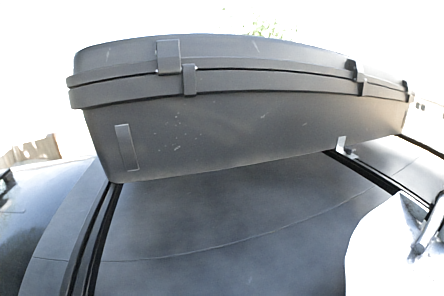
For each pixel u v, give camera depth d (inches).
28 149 160.72
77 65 9.05
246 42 11.49
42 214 16.20
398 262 5.19
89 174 22.04
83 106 9.59
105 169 12.96
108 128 11.40
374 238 6.68
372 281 4.71
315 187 18.14
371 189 16.33
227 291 8.77
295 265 9.99
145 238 12.66
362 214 13.17
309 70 12.83
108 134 11.58
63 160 33.74
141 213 15.40
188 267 10.43
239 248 11.87
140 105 11.41
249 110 13.80
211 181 20.50
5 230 10.93
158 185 19.86
